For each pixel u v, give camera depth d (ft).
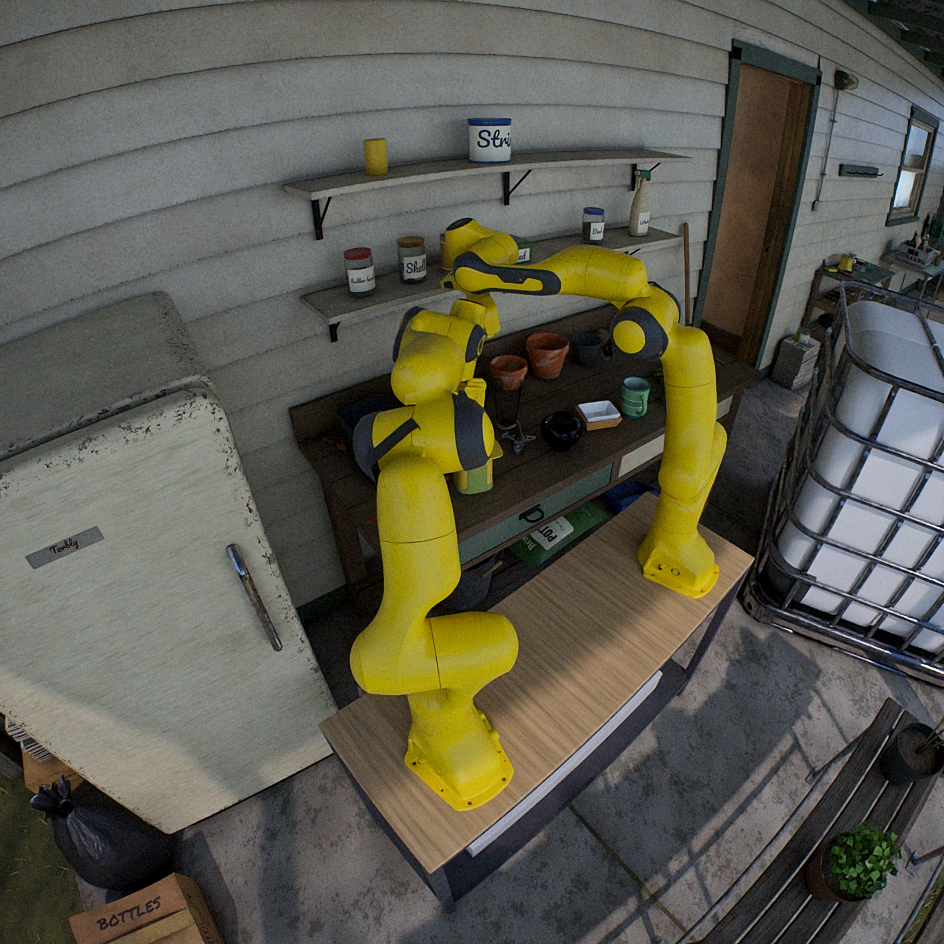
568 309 6.823
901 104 10.202
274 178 3.953
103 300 3.646
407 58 4.018
